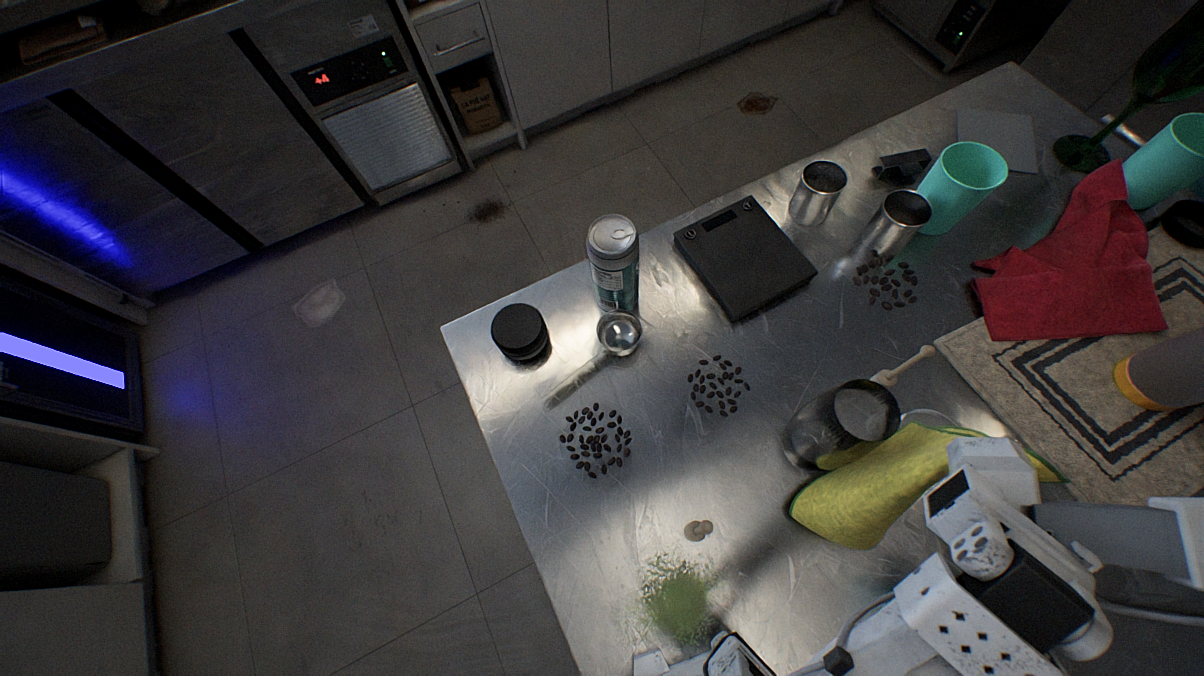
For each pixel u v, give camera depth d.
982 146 0.579
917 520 0.503
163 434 1.535
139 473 1.470
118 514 1.330
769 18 1.976
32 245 1.363
